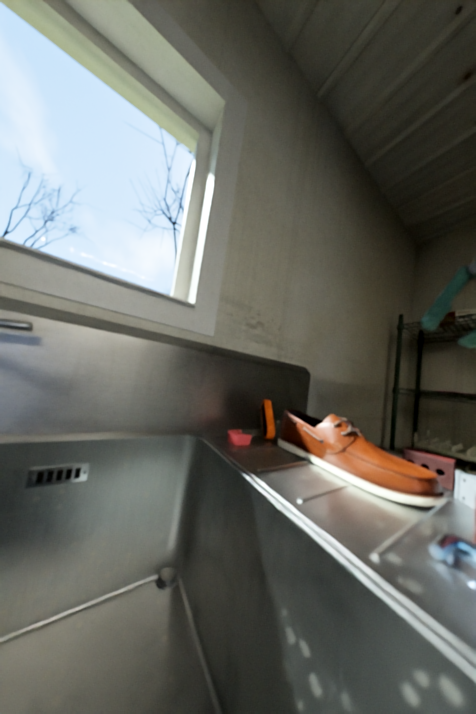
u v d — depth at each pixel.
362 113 0.920
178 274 0.639
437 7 0.654
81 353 0.393
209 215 0.591
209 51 0.593
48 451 0.338
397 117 0.918
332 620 0.174
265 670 0.222
